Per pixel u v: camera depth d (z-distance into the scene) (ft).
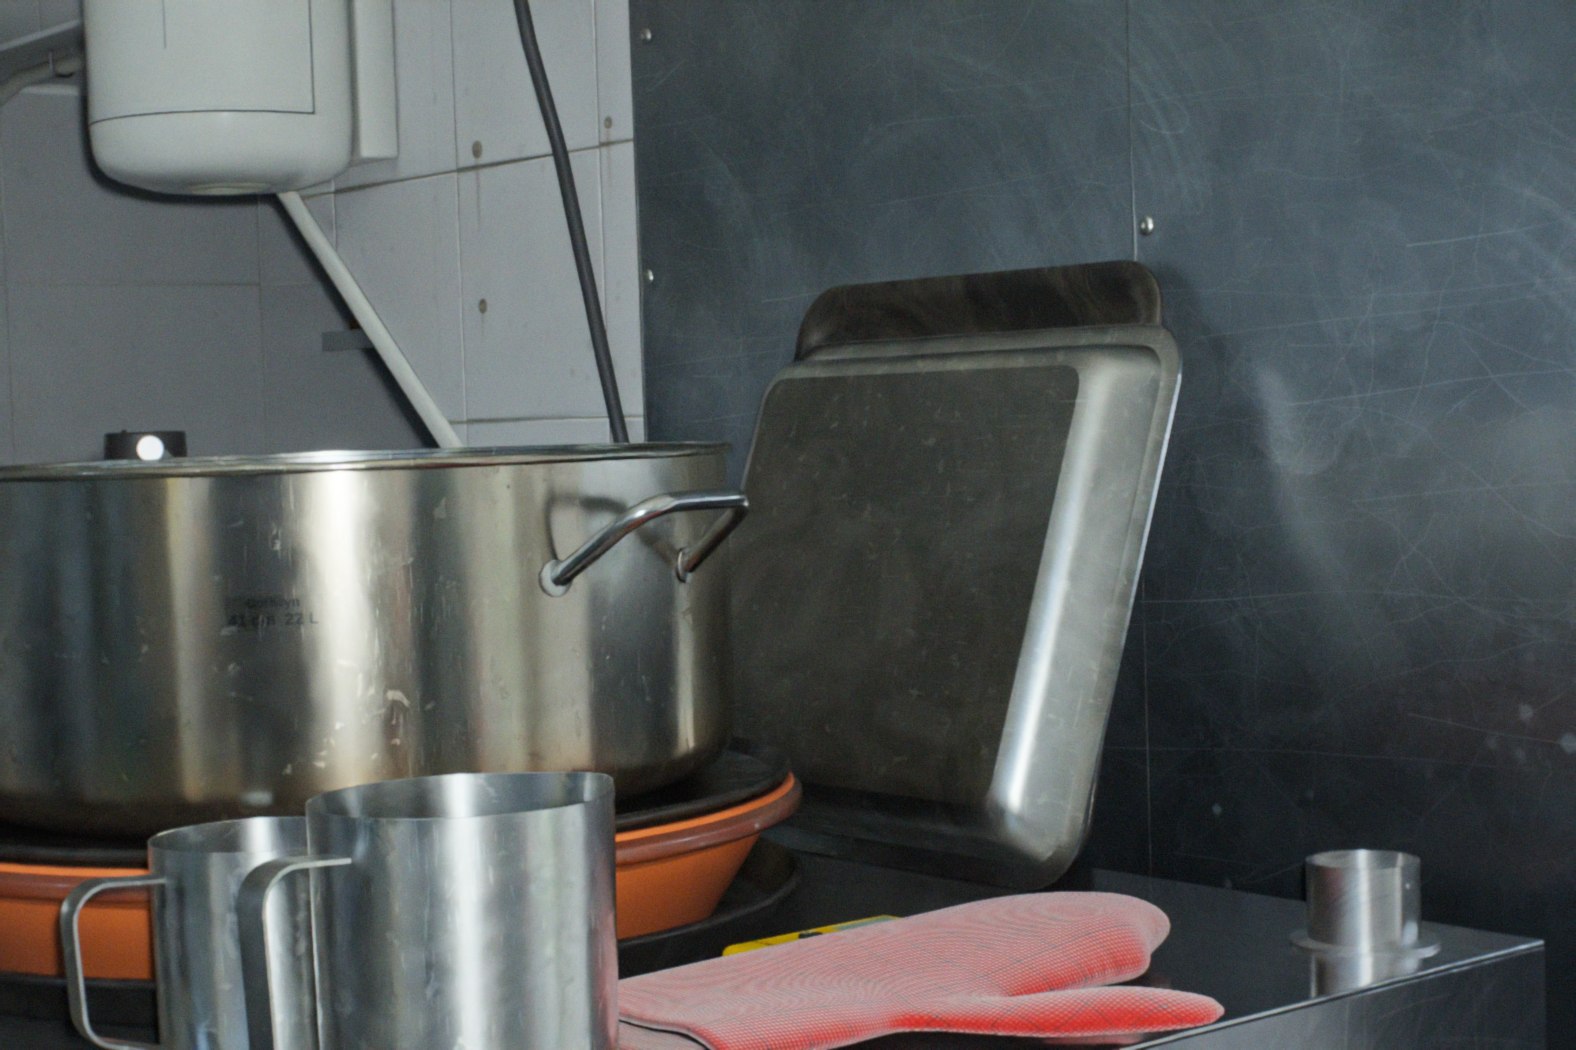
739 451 5.979
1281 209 4.696
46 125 10.144
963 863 4.818
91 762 3.902
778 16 5.784
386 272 7.176
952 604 4.851
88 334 10.263
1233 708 4.849
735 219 5.944
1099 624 4.697
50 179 10.157
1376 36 4.511
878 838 4.986
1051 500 4.729
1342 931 4.071
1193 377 4.882
